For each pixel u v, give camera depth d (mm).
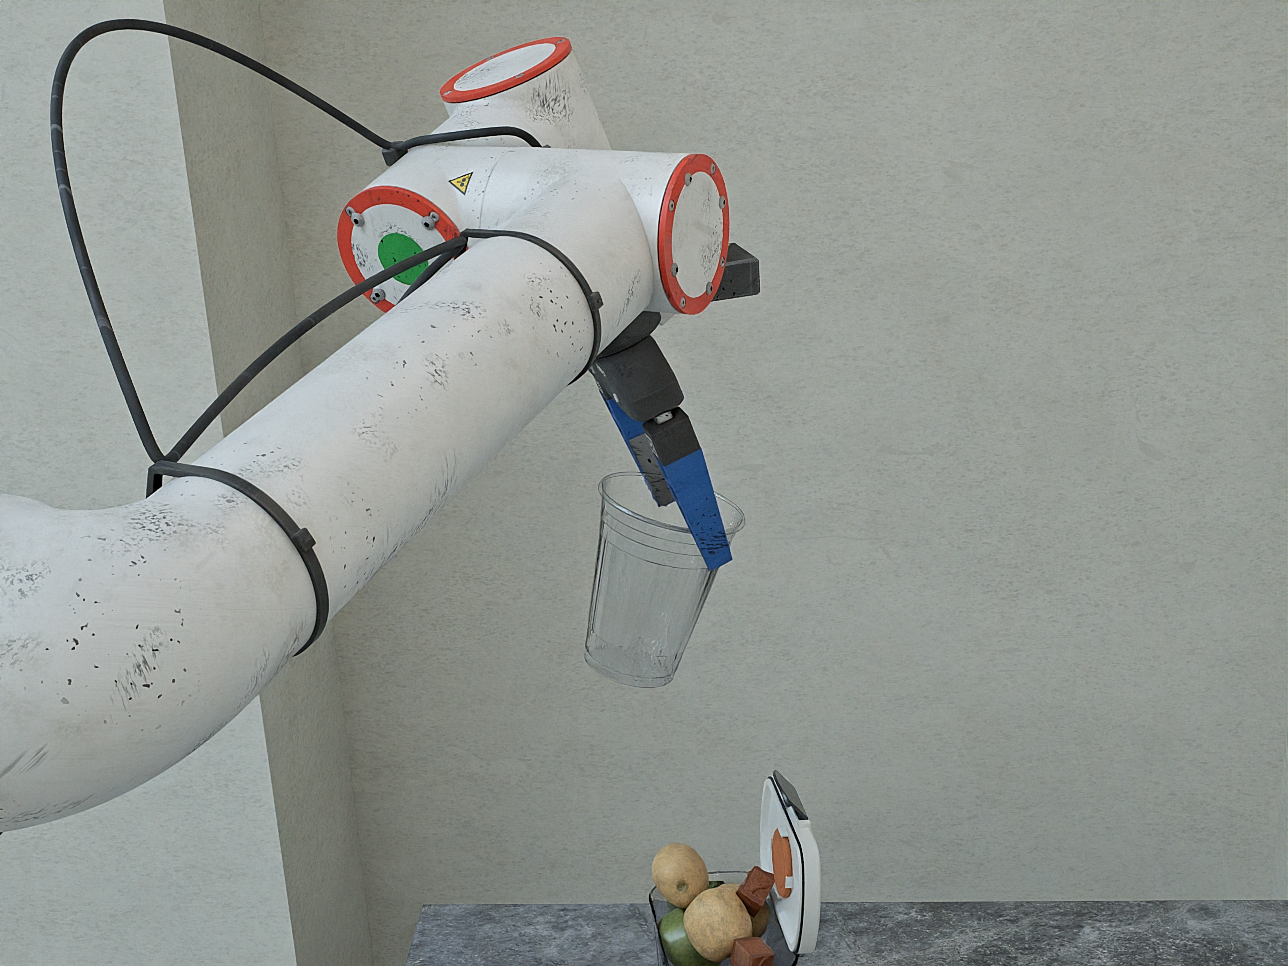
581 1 1616
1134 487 1770
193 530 555
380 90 1653
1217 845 1921
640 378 980
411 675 1882
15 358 1460
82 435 1483
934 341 1722
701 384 1748
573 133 928
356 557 606
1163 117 1634
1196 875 1936
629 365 986
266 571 565
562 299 733
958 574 1813
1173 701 1858
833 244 1690
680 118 1652
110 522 549
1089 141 1645
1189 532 1786
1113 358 1722
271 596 564
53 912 1665
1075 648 1839
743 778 1913
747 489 1788
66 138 1390
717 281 857
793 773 1908
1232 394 1730
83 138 1389
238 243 1539
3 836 1635
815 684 1867
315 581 582
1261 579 1802
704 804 1927
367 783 1934
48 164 1398
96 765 531
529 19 1624
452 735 1907
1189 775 1890
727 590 1830
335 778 1855
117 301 1438
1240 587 1806
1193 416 1740
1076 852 1931
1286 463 1755
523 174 832
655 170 806
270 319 1639
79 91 1376
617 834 1946
